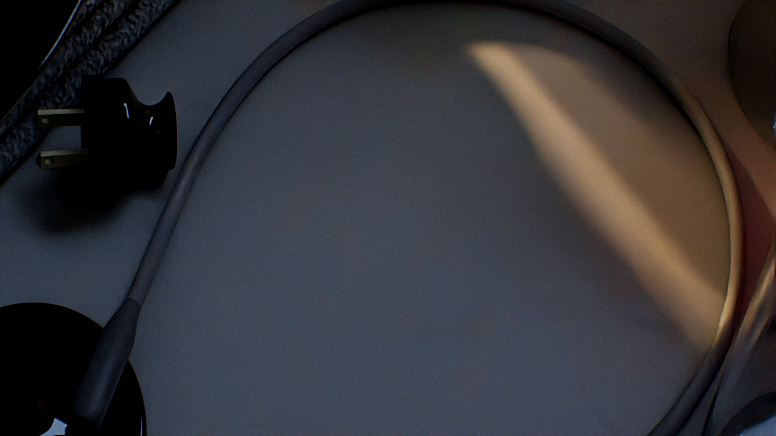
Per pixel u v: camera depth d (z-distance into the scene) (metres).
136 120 0.378
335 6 0.431
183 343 0.366
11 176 0.398
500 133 0.409
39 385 0.345
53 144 0.405
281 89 0.419
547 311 0.373
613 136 0.409
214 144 0.406
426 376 0.361
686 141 0.408
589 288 0.377
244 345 0.365
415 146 0.406
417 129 0.410
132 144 0.375
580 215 0.392
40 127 0.399
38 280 0.377
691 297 0.375
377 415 0.354
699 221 0.391
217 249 0.384
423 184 0.398
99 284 0.376
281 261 0.382
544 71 0.424
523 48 0.430
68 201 0.393
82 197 0.394
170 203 0.386
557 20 0.437
